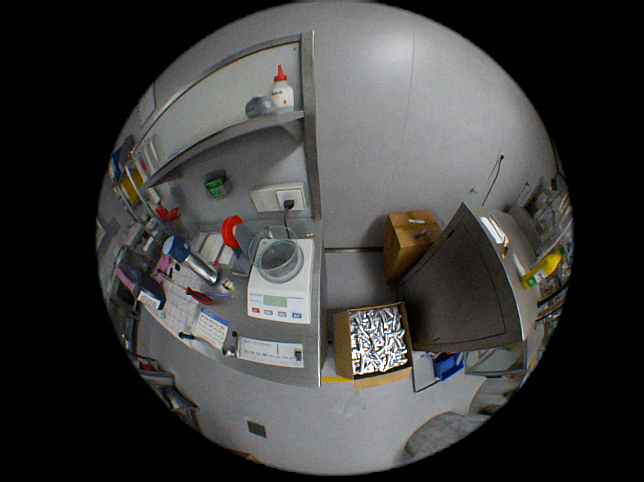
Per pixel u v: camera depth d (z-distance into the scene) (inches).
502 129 11.44
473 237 14.67
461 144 21.86
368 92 17.04
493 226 13.14
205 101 5.95
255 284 13.27
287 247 15.87
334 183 35.43
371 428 13.48
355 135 25.25
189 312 11.04
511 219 15.61
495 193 31.10
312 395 23.88
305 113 10.22
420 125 21.21
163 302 9.75
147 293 6.68
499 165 20.60
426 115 18.83
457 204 38.87
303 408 20.02
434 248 25.45
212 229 21.48
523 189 22.37
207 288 14.10
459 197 36.27
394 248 35.62
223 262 16.51
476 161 24.15
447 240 21.22
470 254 15.21
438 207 40.83
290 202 17.19
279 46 3.54
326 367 31.01
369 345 27.33
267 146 13.15
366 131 24.35
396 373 20.13
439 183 33.25
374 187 36.33
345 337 27.88
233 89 6.35
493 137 15.45
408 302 34.64
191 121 7.05
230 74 4.61
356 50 9.10
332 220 46.20
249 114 5.70
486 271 11.55
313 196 18.88
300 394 23.77
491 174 25.52
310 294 13.93
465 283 15.60
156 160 7.89
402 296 38.86
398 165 30.56
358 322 30.05
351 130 24.33
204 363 22.49
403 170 31.55
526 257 8.56
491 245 10.98
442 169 29.41
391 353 24.31
